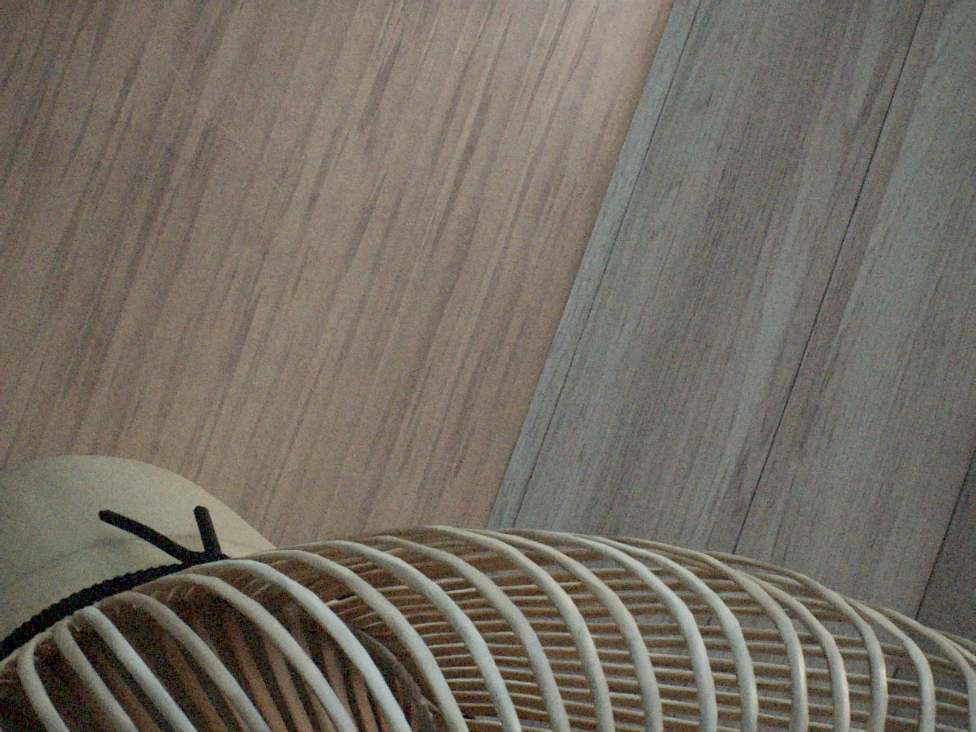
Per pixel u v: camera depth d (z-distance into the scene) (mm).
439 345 347
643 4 354
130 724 86
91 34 317
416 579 92
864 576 1716
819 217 1658
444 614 88
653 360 1614
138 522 155
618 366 1602
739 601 114
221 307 331
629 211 1590
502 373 352
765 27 1618
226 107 327
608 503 1613
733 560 103
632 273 1598
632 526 1624
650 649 1644
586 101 352
